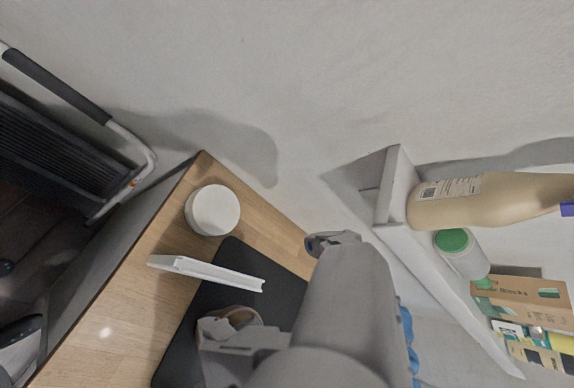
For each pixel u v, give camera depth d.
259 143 0.440
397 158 0.320
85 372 0.350
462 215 0.271
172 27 0.308
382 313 0.093
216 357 0.116
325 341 0.083
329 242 0.179
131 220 0.663
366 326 0.086
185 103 0.417
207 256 0.489
